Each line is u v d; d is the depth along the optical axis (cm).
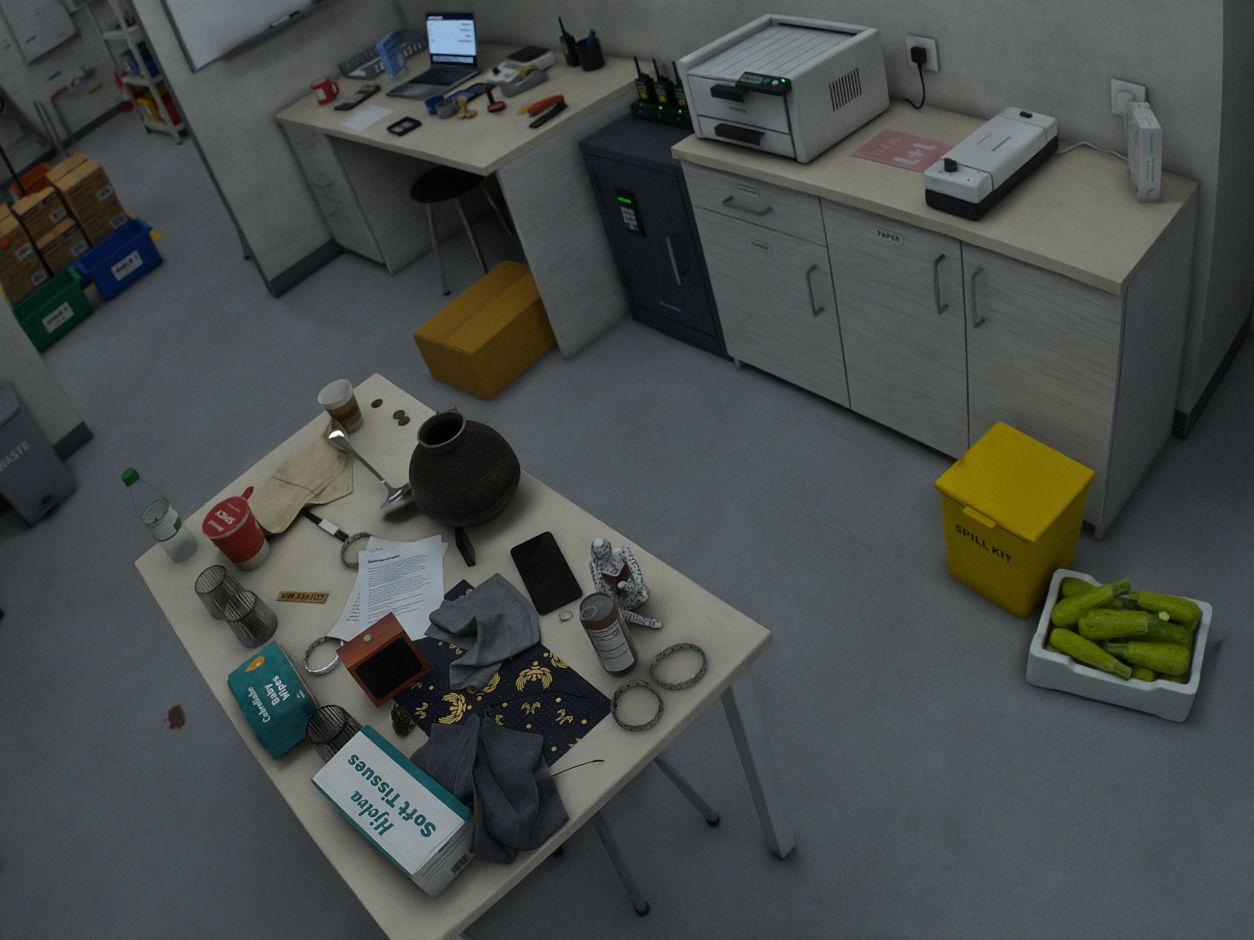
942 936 160.1
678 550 244.6
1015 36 190.3
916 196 194.6
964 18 197.5
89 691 261.2
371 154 356.9
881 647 209.3
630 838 192.2
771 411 271.9
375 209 368.6
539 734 129.6
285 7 345.5
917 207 191.5
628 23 286.5
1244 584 191.0
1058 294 176.0
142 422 362.3
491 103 298.3
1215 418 226.7
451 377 314.9
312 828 126.6
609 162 270.1
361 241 383.8
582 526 155.4
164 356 397.3
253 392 352.3
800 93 202.2
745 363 288.4
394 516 168.6
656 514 255.2
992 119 194.6
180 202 542.1
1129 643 176.8
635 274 299.9
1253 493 206.9
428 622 148.9
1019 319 188.6
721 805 192.6
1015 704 189.9
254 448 325.6
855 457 251.4
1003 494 191.5
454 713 135.4
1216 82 158.1
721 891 179.0
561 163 278.9
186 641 159.6
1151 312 178.9
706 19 260.8
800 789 190.5
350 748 126.3
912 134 214.6
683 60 220.4
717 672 129.7
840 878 174.4
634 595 134.4
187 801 224.2
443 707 136.7
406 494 163.9
